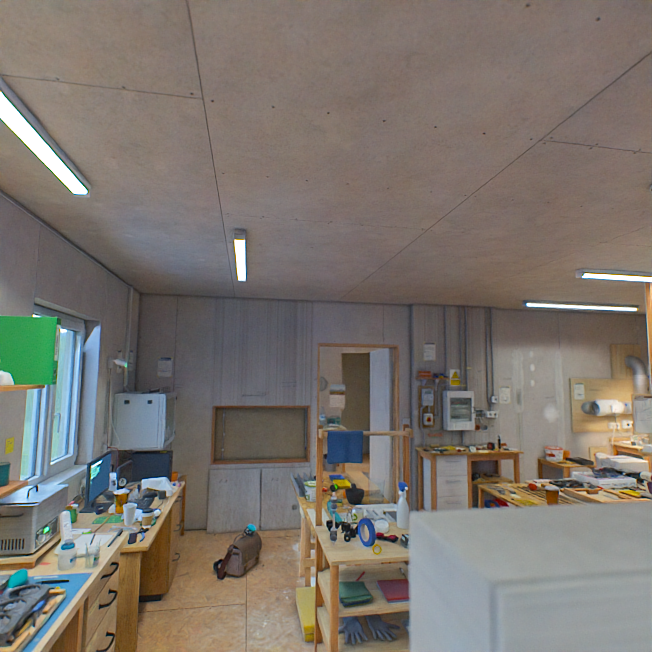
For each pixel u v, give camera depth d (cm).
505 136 154.2
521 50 113.4
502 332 543.7
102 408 358.7
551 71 121.1
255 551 372.3
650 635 56.0
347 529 219.0
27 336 199.1
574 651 54.0
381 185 195.4
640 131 150.1
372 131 152.1
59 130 153.8
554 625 53.8
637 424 343.6
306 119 145.3
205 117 144.9
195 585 338.1
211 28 107.4
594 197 205.7
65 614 137.8
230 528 452.3
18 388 181.9
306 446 499.7
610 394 560.8
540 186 194.4
